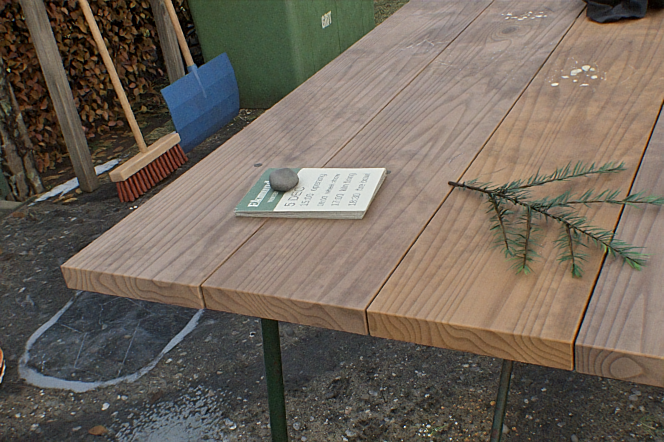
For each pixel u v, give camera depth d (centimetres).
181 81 313.1
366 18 383.2
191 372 197.2
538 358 68.1
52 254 261.4
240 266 83.8
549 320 68.9
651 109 103.6
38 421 189.8
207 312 219.2
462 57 132.3
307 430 174.0
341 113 118.2
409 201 91.2
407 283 76.7
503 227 80.5
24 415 192.5
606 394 171.5
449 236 83.2
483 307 71.7
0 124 288.3
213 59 330.3
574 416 167.2
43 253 262.9
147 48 357.4
